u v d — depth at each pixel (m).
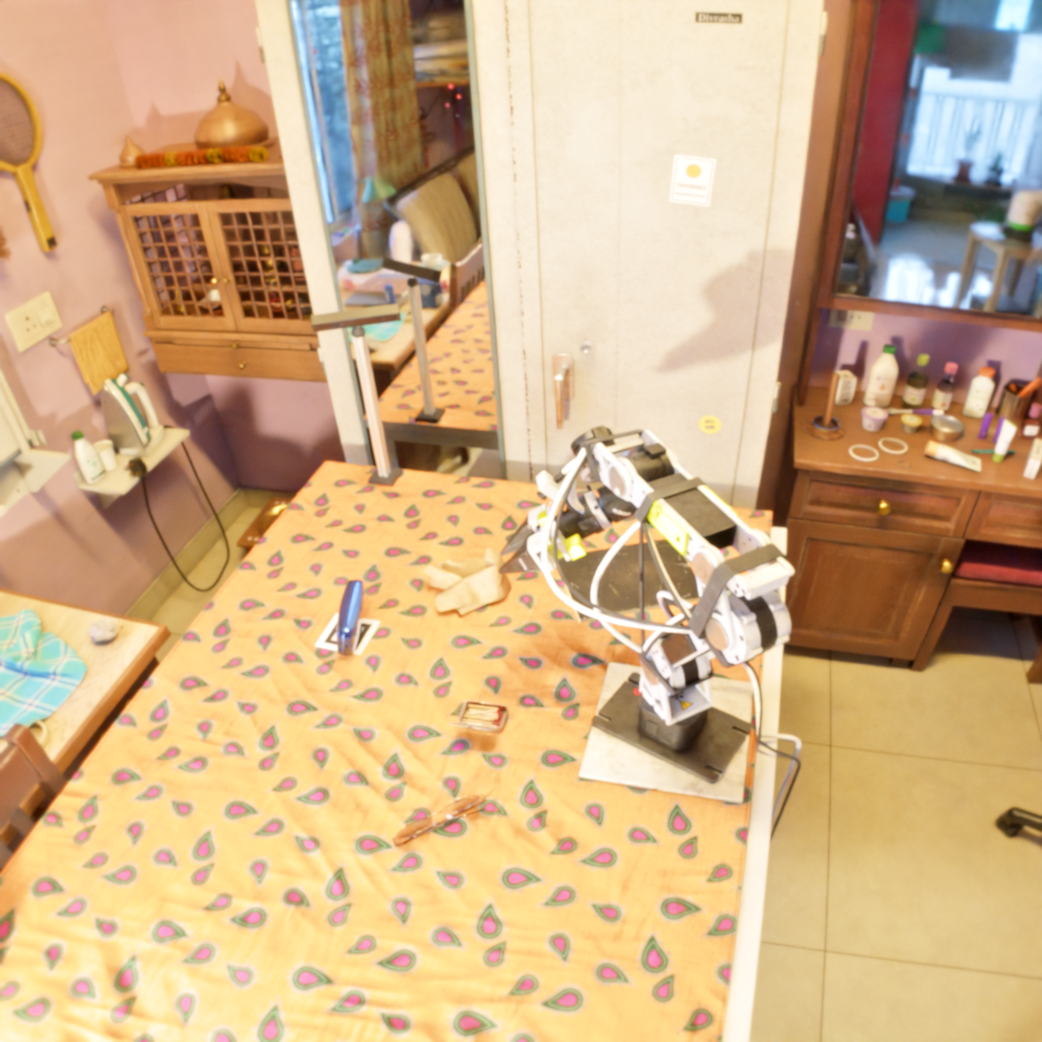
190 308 2.249
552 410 1.722
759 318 1.468
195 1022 0.843
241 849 1.040
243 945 0.925
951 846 1.756
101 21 1.862
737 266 1.408
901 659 2.205
